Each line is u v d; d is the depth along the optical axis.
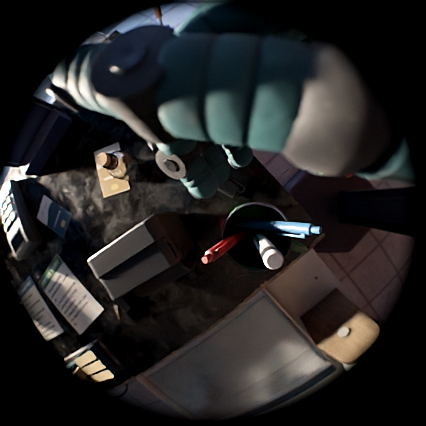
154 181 0.305
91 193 0.321
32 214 0.344
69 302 0.342
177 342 0.316
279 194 0.280
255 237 0.224
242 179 0.286
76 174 0.324
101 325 0.335
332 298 0.394
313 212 0.962
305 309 0.425
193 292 0.306
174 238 0.224
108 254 0.213
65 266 0.337
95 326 0.338
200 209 0.297
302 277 0.422
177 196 0.301
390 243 1.136
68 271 0.337
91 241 0.327
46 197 0.335
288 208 0.280
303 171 0.974
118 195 0.314
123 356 0.334
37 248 0.347
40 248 0.346
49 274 0.345
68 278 0.338
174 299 0.312
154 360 0.325
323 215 0.956
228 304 0.300
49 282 0.347
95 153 0.316
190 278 0.306
